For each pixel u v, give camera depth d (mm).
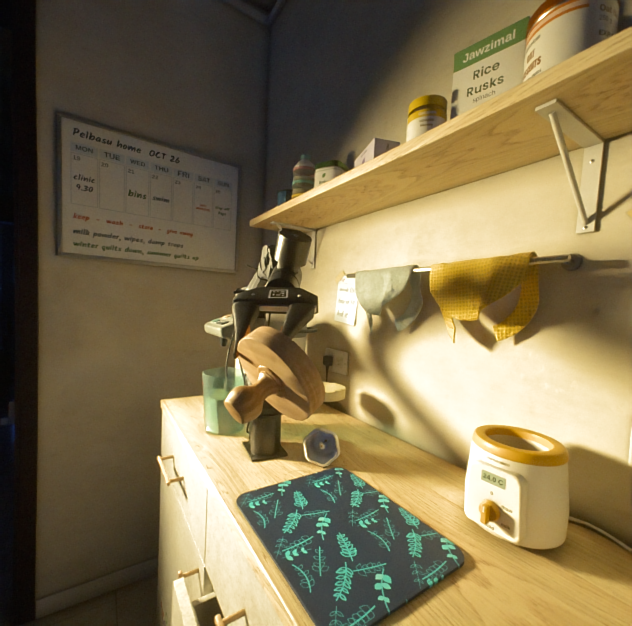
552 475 445
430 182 703
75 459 1236
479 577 406
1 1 1058
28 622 1189
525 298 579
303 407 368
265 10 1512
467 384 696
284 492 561
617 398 497
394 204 861
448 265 668
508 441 549
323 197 833
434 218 770
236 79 1465
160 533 1060
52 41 1126
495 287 558
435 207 768
